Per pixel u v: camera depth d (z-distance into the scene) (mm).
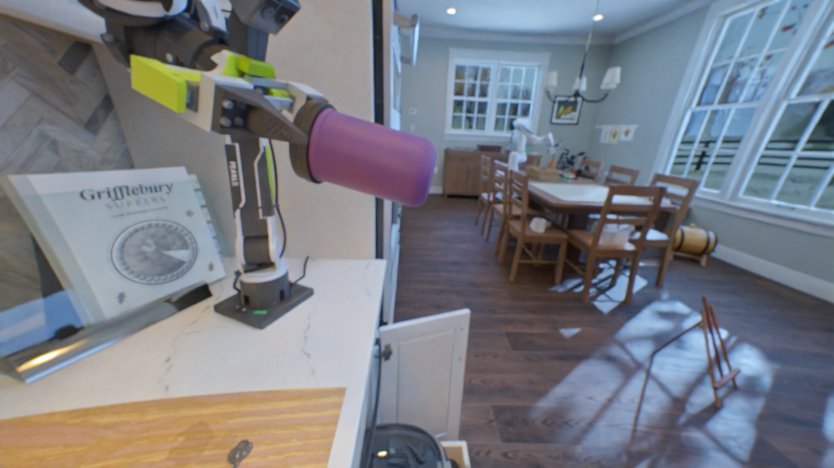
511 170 2809
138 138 782
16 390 489
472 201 5584
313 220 868
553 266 3021
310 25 724
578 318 2289
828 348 2253
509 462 1304
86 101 706
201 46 285
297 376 496
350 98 775
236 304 646
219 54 289
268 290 630
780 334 2337
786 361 2079
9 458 406
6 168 597
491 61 5411
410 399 1076
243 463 379
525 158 4071
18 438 425
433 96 5527
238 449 390
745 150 3409
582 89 3223
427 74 5412
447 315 1032
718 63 3854
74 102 686
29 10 348
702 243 3312
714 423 1592
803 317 2578
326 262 879
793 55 3157
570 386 1692
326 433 411
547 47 5404
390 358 986
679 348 2073
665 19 4458
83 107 700
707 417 1617
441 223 4255
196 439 406
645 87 4702
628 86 5036
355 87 768
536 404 1568
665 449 1436
